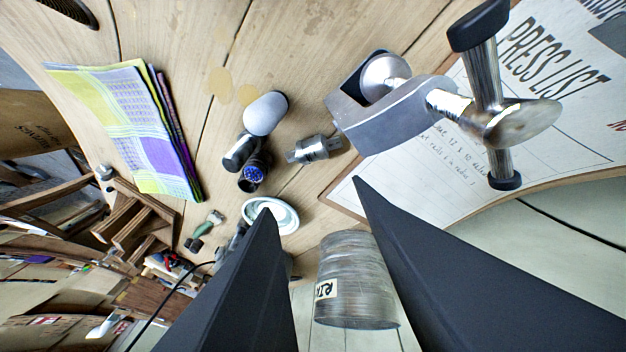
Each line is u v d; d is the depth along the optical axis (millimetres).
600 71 111
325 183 228
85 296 2315
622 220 160
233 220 325
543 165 152
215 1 123
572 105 122
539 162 151
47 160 2091
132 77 155
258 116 111
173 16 133
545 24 99
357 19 119
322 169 215
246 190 233
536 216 185
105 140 258
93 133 253
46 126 1055
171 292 320
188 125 208
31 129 1016
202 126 206
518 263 178
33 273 2275
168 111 189
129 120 205
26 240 2044
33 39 170
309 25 127
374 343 254
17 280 2183
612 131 130
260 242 68
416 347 208
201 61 157
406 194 209
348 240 264
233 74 162
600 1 95
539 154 147
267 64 152
